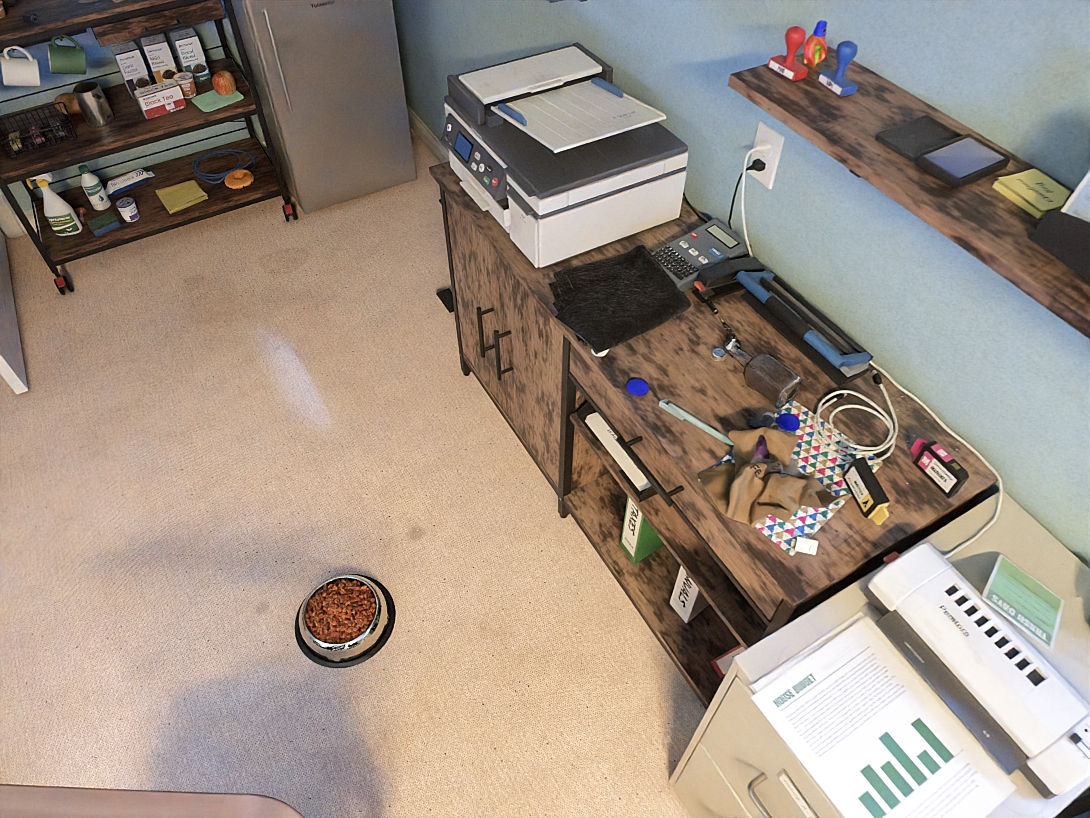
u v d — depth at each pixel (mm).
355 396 2329
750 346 1432
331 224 2880
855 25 1175
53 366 2411
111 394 2334
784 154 1426
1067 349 1074
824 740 989
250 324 2532
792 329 1367
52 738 1676
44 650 1808
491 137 1546
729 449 1277
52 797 940
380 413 2286
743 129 1498
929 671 1019
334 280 2673
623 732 1696
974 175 968
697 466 1255
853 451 1263
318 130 2645
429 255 2761
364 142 2767
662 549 1862
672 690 1757
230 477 2136
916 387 1361
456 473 2147
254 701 1736
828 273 1447
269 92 2484
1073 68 919
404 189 3025
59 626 1848
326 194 2836
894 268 1300
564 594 1912
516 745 1678
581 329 1424
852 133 1056
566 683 1767
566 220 1501
